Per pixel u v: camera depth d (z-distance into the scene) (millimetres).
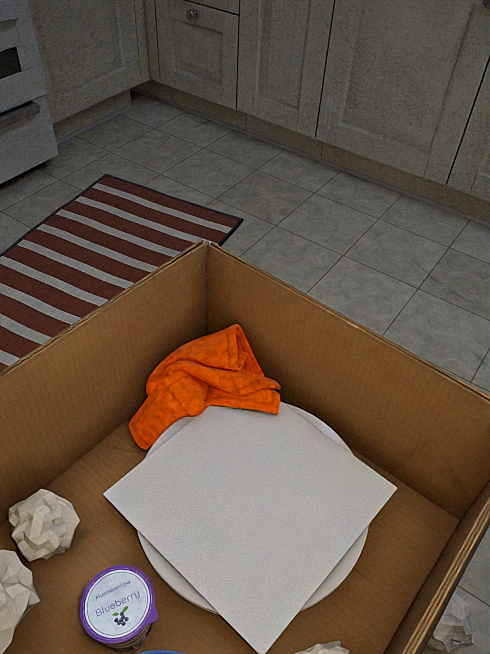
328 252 1598
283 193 1801
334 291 1484
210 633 568
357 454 720
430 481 659
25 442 601
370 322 1409
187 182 1823
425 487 671
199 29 1856
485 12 1346
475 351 1354
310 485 649
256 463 666
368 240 1646
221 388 707
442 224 1718
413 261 1586
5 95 1554
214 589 565
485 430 557
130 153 1936
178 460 665
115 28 1871
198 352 715
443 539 646
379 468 707
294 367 713
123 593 525
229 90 1918
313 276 1523
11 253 1530
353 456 678
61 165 1863
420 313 1439
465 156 1575
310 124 1809
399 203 1789
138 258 1538
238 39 1787
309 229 1672
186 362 706
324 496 640
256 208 1736
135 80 2041
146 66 2058
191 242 1597
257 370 763
